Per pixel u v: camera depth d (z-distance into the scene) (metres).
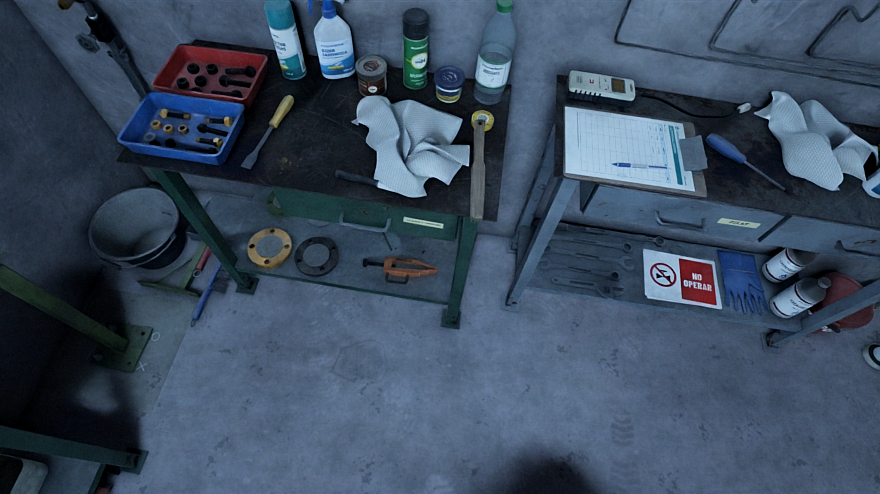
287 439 1.533
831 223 1.106
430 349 1.715
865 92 1.135
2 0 1.241
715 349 1.778
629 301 1.639
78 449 1.191
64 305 1.337
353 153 1.132
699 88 1.205
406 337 1.732
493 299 1.829
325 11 1.100
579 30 1.118
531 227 1.769
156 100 1.145
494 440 1.571
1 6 1.241
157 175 1.171
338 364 1.667
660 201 1.133
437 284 1.628
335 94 1.228
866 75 1.069
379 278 1.626
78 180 1.610
